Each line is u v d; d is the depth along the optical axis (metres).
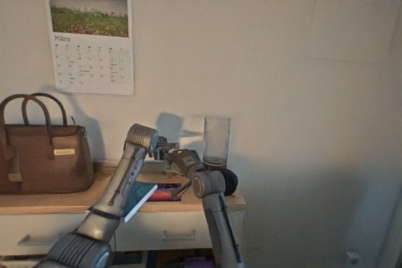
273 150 0.963
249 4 0.792
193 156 0.690
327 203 1.074
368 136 0.995
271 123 0.927
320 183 1.038
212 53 0.824
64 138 0.636
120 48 0.777
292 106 0.917
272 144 0.955
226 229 0.494
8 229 0.614
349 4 0.829
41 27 0.742
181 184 0.782
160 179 0.814
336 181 1.044
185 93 0.854
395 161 1.049
